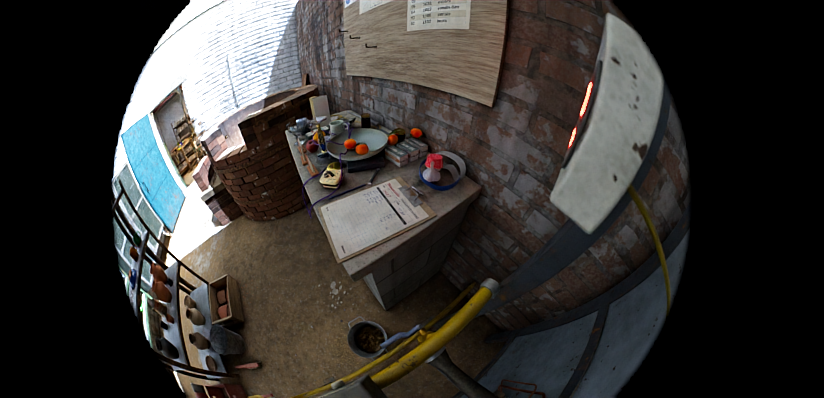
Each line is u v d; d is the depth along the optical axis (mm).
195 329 438
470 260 904
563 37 165
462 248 922
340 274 1225
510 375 336
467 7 286
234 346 540
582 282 364
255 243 1331
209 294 729
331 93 1518
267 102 1639
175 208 1312
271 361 649
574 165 80
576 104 246
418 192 611
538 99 331
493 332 901
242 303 904
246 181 1154
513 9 211
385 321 999
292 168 1403
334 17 822
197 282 854
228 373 353
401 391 649
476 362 763
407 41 535
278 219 1559
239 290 975
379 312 1042
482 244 777
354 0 559
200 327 485
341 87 1271
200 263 1015
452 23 361
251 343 695
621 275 210
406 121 841
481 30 316
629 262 185
